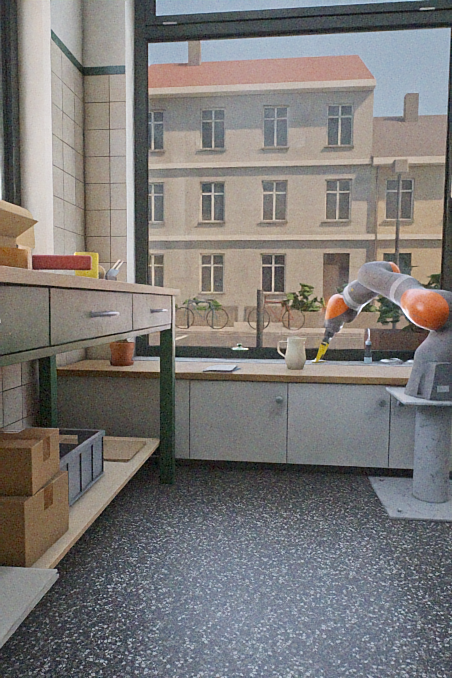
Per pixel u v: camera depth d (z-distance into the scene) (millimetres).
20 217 1383
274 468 2446
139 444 2153
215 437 2395
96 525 1828
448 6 2690
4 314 866
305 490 2189
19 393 2161
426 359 1999
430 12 2712
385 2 2725
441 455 2016
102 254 2849
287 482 2285
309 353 2923
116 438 2282
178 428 2413
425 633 1245
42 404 2288
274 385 2343
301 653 1170
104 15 2748
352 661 1145
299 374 2337
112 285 1346
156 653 1165
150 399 2418
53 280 998
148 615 1306
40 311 995
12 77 2366
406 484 2240
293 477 2351
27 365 2225
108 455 1995
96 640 1208
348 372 2420
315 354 2920
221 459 2399
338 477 2357
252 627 1262
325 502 2059
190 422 2404
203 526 1828
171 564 1561
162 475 2246
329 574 1512
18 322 912
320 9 2767
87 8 2756
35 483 1188
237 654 1164
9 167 2391
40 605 1345
